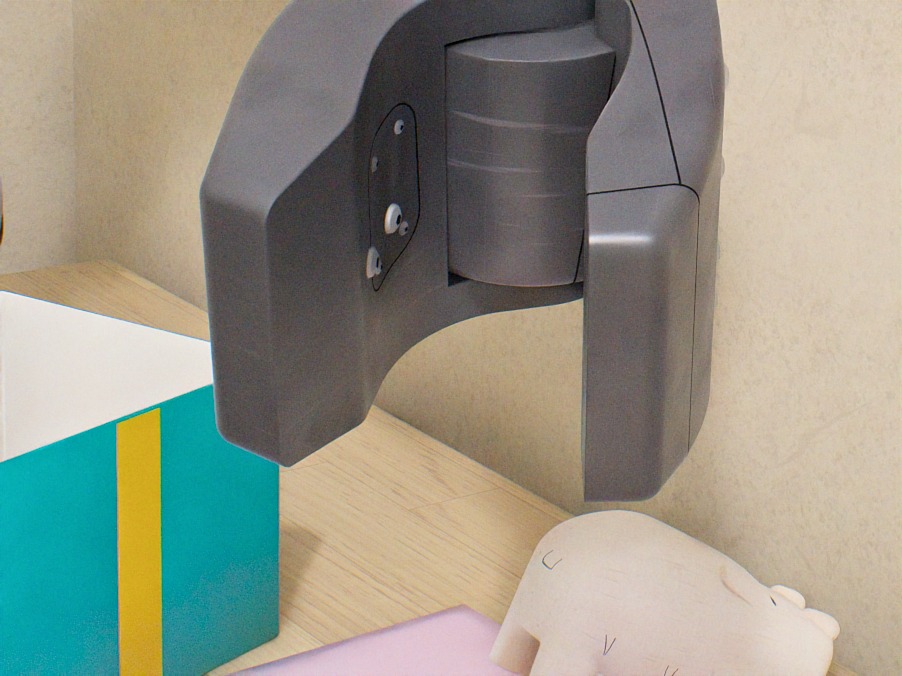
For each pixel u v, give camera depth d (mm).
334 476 953
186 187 1204
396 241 490
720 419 874
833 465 826
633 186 433
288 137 442
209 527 771
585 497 450
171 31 1202
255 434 455
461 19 483
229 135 443
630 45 476
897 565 804
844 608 828
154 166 1231
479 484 950
